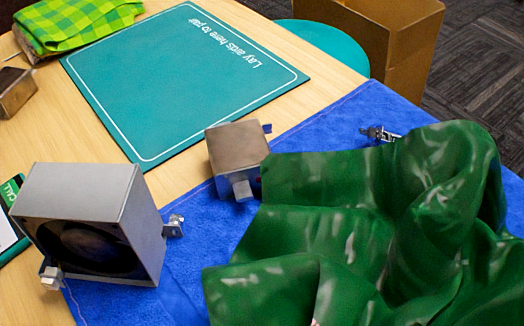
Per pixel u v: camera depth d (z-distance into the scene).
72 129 0.385
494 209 0.261
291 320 0.201
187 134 0.366
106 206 0.219
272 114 0.381
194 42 0.463
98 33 0.483
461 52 1.709
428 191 0.237
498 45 1.745
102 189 0.227
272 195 0.301
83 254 0.256
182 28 0.486
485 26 1.853
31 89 0.421
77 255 0.273
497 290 0.213
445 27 1.846
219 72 0.422
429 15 1.038
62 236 0.241
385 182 0.293
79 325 0.255
